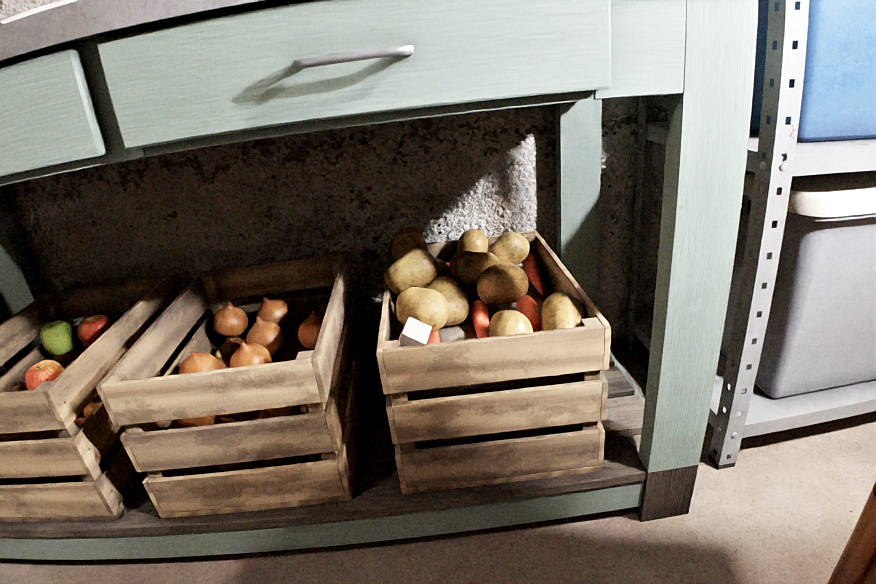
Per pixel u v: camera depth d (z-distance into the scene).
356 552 0.842
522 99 0.536
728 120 0.555
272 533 0.797
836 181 0.819
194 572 0.824
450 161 1.113
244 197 1.121
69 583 0.805
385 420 0.977
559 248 1.159
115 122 0.517
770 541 0.753
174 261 1.175
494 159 1.119
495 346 0.688
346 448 0.809
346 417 0.863
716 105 0.547
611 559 0.774
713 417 0.920
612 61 0.523
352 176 1.116
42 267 1.154
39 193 1.077
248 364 0.855
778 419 0.875
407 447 0.769
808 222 0.753
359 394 1.021
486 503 0.793
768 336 0.898
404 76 0.500
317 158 1.093
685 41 0.517
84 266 1.161
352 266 1.211
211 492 0.771
